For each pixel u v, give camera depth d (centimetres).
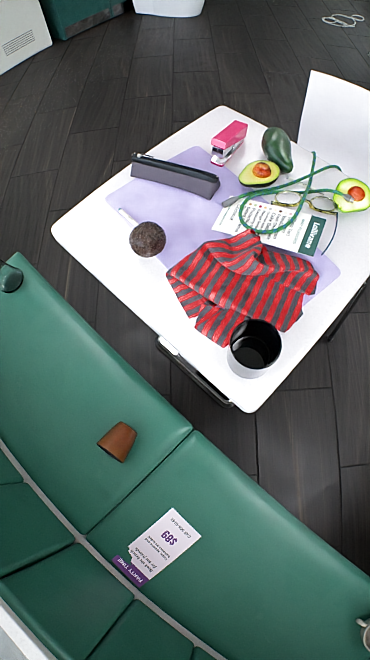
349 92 95.4
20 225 175.7
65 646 44.7
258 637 73.1
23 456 92.7
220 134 77.8
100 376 99.6
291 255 72.9
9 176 190.1
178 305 70.7
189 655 64.7
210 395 140.5
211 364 66.5
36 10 219.0
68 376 100.1
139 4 256.9
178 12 254.2
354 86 93.0
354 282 70.7
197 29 246.7
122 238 76.8
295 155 83.4
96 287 160.2
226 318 68.5
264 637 73.1
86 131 198.8
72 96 215.3
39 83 228.1
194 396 141.8
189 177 76.2
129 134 194.5
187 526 85.1
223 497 87.2
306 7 266.6
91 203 80.8
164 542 83.8
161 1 245.9
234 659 71.0
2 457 87.4
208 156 83.6
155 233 67.4
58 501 88.4
